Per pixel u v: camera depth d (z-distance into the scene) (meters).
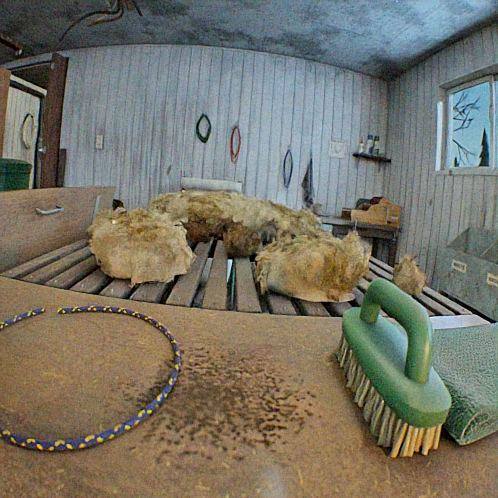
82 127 2.837
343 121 3.045
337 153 3.085
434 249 2.200
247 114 2.969
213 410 0.216
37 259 0.496
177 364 0.260
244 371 0.274
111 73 2.782
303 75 2.951
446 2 1.386
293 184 3.104
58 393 0.192
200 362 0.281
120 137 2.894
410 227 2.597
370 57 2.564
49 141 2.645
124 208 3.000
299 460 0.175
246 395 0.239
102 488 0.129
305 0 1.878
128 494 0.131
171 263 0.508
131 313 0.352
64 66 2.667
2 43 1.997
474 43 1.569
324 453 0.181
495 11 1.180
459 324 0.408
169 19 2.288
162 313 0.375
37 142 3.957
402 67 2.575
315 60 2.913
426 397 0.163
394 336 0.254
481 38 1.475
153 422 0.193
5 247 0.703
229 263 2.683
